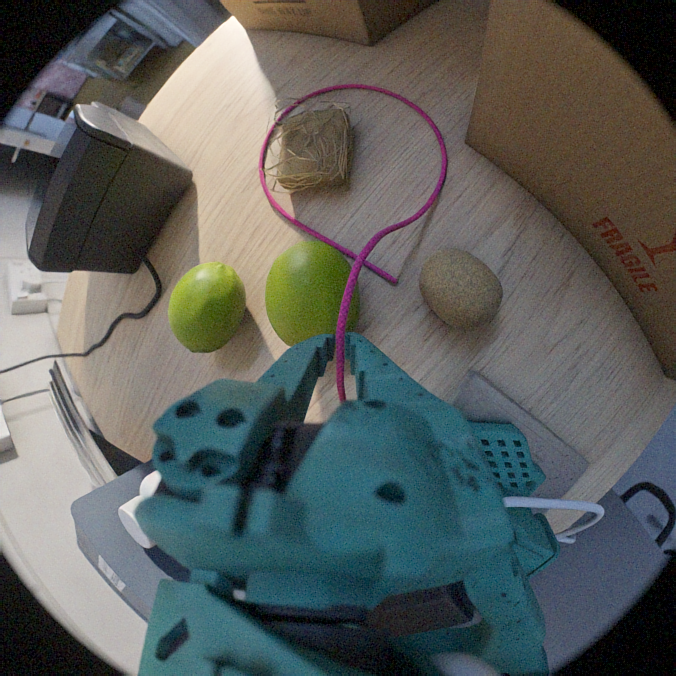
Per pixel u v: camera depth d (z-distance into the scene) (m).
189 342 0.169
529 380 0.159
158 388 0.252
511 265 0.155
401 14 0.129
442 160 0.156
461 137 0.152
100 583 0.148
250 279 0.207
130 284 0.252
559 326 0.149
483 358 0.167
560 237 0.142
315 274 0.137
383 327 0.183
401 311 0.179
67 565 0.131
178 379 0.240
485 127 0.119
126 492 0.147
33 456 0.191
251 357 0.213
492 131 0.118
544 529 0.109
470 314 0.127
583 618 0.074
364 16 0.117
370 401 0.054
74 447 0.181
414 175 0.166
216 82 0.200
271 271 0.149
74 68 1.502
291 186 0.172
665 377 0.118
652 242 0.072
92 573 0.151
